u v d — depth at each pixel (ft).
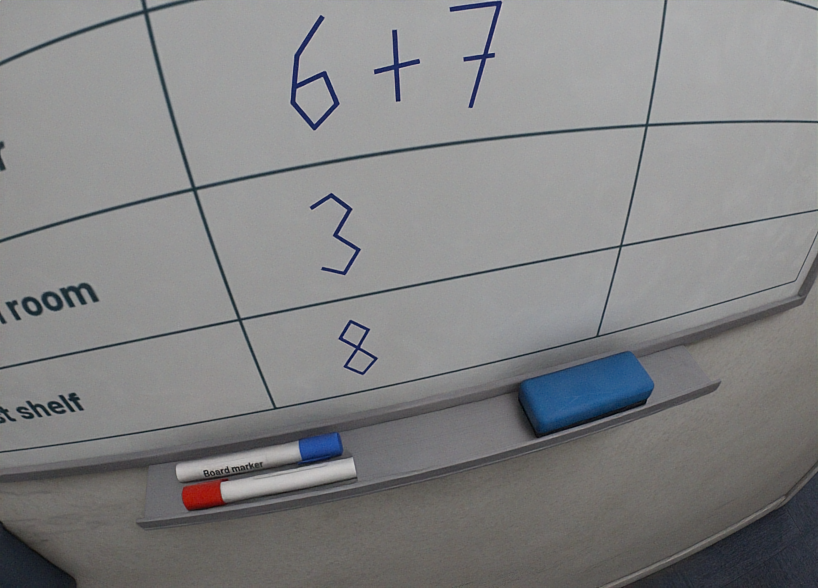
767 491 3.751
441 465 1.142
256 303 0.970
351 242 0.935
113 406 1.054
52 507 1.314
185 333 0.973
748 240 1.232
